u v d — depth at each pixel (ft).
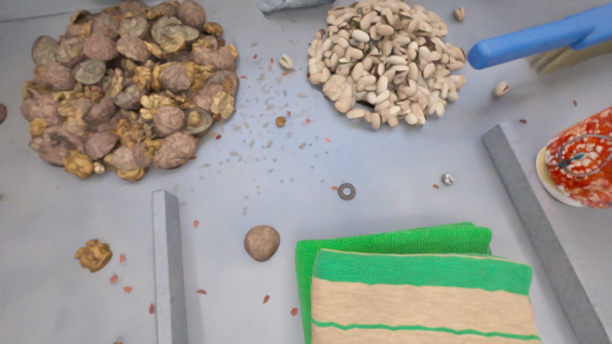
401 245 0.765
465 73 1.054
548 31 0.818
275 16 1.136
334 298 0.657
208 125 0.931
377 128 0.944
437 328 0.665
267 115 0.979
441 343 0.652
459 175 0.914
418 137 0.959
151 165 0.905
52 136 0.862
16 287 0.782
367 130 0.966
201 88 0.943
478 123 0.981
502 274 0.699
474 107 1.003
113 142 0.869
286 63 1.017
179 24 1.003
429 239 0.767
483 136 0.946
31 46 1.067
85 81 0.966
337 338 0.628
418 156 0.935
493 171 0.921
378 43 0.981
